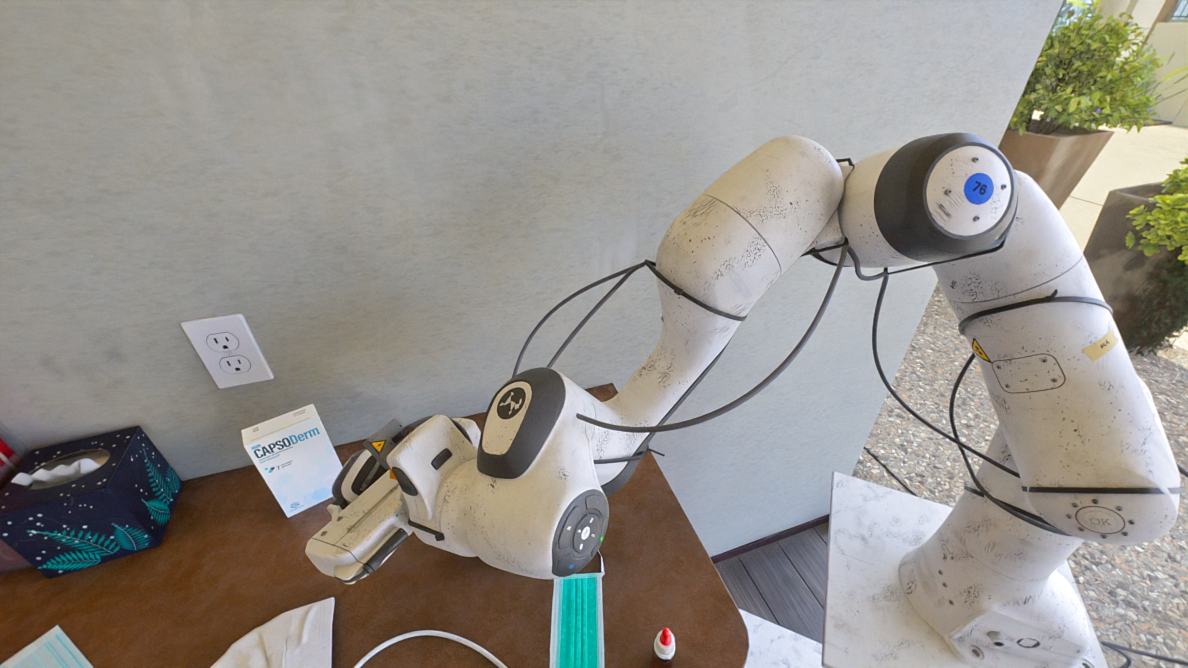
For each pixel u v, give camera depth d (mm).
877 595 677
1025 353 445
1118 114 2321
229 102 515
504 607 578
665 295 456
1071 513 419
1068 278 418
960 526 595
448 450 442
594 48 609
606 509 401
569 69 612
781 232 402
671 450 1123
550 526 357
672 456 1137
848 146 828
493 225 687
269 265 614
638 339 900
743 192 405
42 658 528
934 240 366
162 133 509
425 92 571
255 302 632
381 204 621
